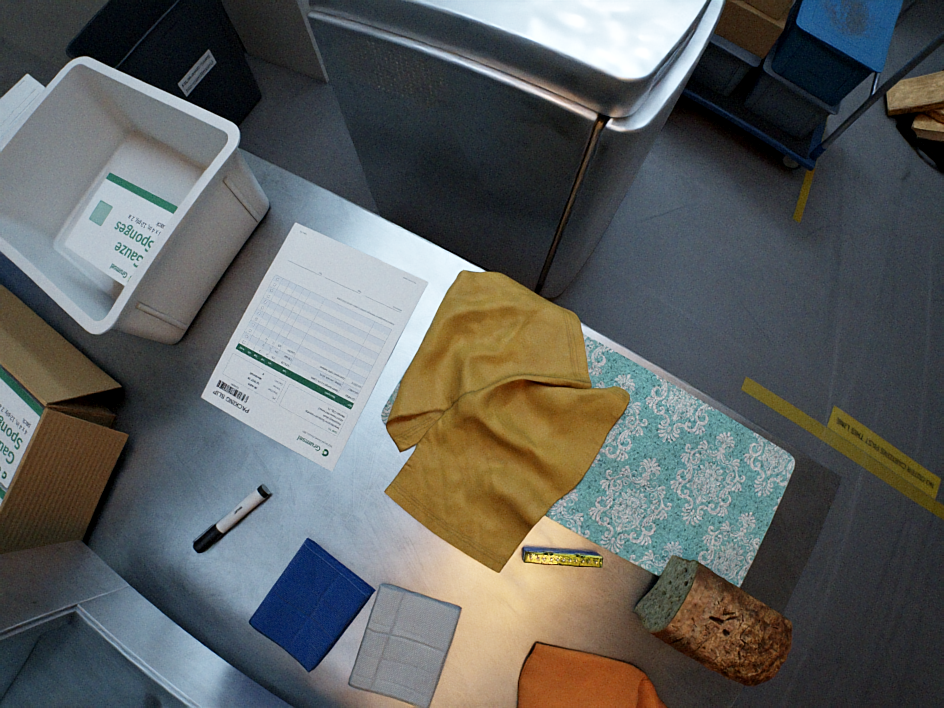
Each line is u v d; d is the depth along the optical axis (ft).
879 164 5.576
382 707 1.840
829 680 4.365
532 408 2.049
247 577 1.941
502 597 1.934
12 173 1.828
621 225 5.333
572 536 1.980
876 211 5.430
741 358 5.057
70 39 3.640
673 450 2.032
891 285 5.234
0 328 1.803
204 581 1.933
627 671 1.828
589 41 2.085
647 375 2.091
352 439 2.054
